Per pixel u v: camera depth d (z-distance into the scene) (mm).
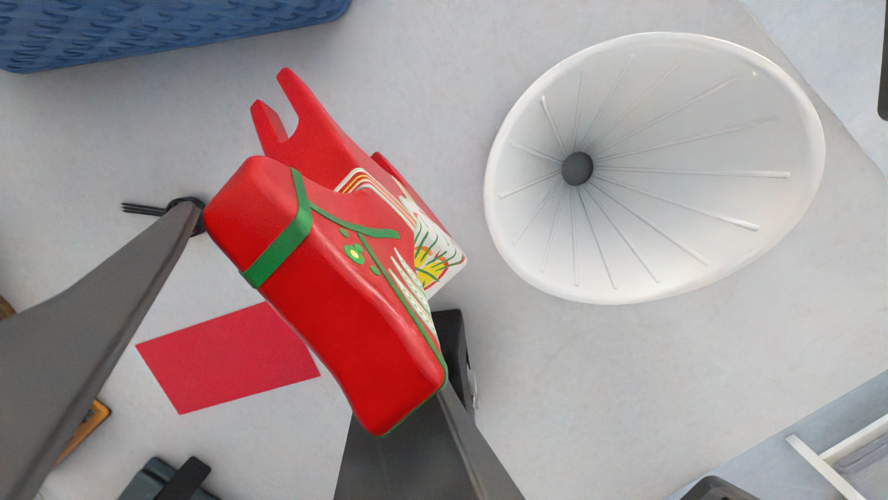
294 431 327
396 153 242
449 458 59
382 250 76
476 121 231
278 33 226
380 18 218
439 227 140
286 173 65
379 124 237
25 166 272
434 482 60
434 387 57
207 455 347
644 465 299
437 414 65
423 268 129
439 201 249
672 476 299
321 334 61
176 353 312
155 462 347
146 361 318
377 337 59
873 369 254
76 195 275
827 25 882
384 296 60
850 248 231
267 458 340
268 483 350
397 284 69
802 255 236
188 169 260
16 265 301
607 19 207
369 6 217
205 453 346
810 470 1265
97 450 359
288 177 64
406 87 228
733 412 276
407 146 240
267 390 314
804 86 207
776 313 249
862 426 1194
